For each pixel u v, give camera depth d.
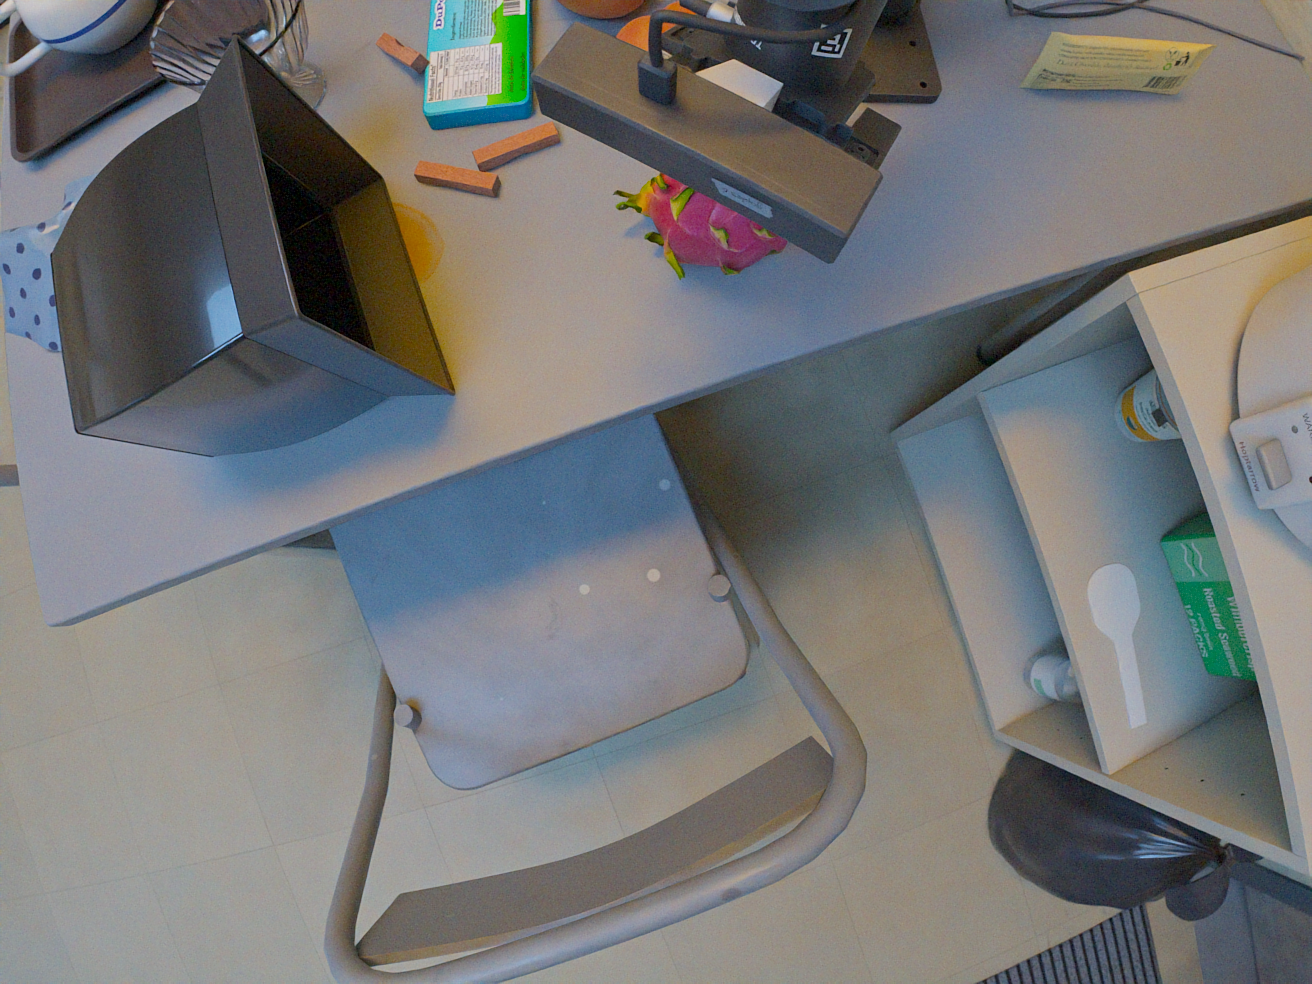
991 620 1.078
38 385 0.475
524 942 0.382
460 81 0.478
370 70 0.502
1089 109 0.489
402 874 1.124
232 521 0.458
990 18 0.501
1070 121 0.488
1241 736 0.669
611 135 0.247
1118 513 0.782
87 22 0.451
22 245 0.443
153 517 0.460
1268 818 0.508
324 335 0.319
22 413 0.473
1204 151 0.484
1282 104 0.492
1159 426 0.687
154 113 0.504
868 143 0.301
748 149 0.231
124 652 1.179
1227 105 0.491
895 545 1.183
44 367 0.477
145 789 1.145
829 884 1.112
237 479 0.462
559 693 0.719
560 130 0.490
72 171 0.500
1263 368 0.429
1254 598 0.458
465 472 0.464
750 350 0.467
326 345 0.335
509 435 0.462
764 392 1.219
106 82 0.508
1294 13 0.483
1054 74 0.463
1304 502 0.397
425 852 1.129
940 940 1.092
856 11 0.206
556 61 0.234
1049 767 1.008
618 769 1.144
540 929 0.421
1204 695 0.750
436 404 0.466
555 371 0.467
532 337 0.470
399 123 0.494
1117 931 1.075
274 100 0.365
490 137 0.491
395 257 0.476
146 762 1.152
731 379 0.467
